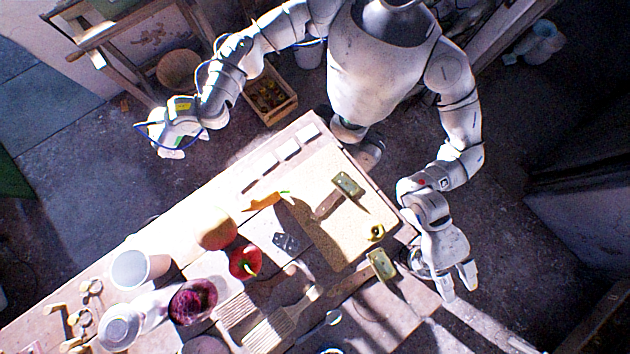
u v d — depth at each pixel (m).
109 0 0.912
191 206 0.591
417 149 1.523
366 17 0.377
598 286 1.325
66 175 1.490
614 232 1.105
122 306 0.377
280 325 0.521
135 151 1.527
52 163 1.510
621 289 1.093
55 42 1.186
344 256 0.558
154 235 0.574
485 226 1.407
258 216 0.584
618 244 1.124
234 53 0.400
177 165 1.503
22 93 1.637
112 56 1.406
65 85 1.649
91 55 0.971
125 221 1.420
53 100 1.620
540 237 1.389
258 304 0.531
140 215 1.429
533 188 1.388
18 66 1.686
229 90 0.403
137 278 0.513
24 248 1.385
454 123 0.417
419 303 0.536
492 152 1.519
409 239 0.570
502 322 1.283
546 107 1.591
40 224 1.418
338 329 0.524
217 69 0.394
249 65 0.427
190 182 1.476
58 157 1.519
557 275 1.339
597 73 1.653
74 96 1.626
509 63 1.658
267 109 1.553
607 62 1.675
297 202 0.589
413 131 1.552
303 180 0.603
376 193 0.594
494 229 1.402
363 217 0.580
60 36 1.180
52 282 1.340
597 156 1.117
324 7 0.397
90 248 1.384
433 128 1.557
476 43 1.088
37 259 1.370
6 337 0.522
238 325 0.527
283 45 0.437
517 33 0.998
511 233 1.395
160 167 1.500
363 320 0.528
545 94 1.615
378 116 0.562
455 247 0.401
